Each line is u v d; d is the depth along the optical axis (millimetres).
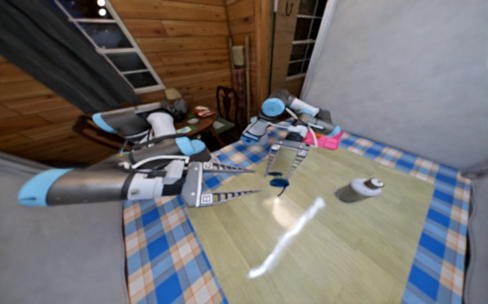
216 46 1521
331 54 643
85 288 268
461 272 320
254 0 1099
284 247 376
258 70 1532
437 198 467
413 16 423
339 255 356
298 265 344
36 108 1042
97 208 413
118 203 496
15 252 226
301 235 397
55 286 238
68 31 853
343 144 735
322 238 389
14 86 923
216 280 330
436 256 345
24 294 207
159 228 434
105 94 1152
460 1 359
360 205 460
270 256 361
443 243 366
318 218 433
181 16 1191
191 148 283
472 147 500
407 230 394
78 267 280
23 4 741
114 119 327
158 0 1054
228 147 765
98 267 310
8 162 281
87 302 255
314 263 346
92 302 260
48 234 279
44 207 304
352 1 495
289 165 628
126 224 449
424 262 337
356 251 361
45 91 1015
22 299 203
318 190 515
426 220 414
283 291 309
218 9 1314
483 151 487
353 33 545
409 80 514
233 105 2284
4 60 842
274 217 442
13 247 228
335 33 585
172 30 1215
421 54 457
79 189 159
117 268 343
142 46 1167
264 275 332
